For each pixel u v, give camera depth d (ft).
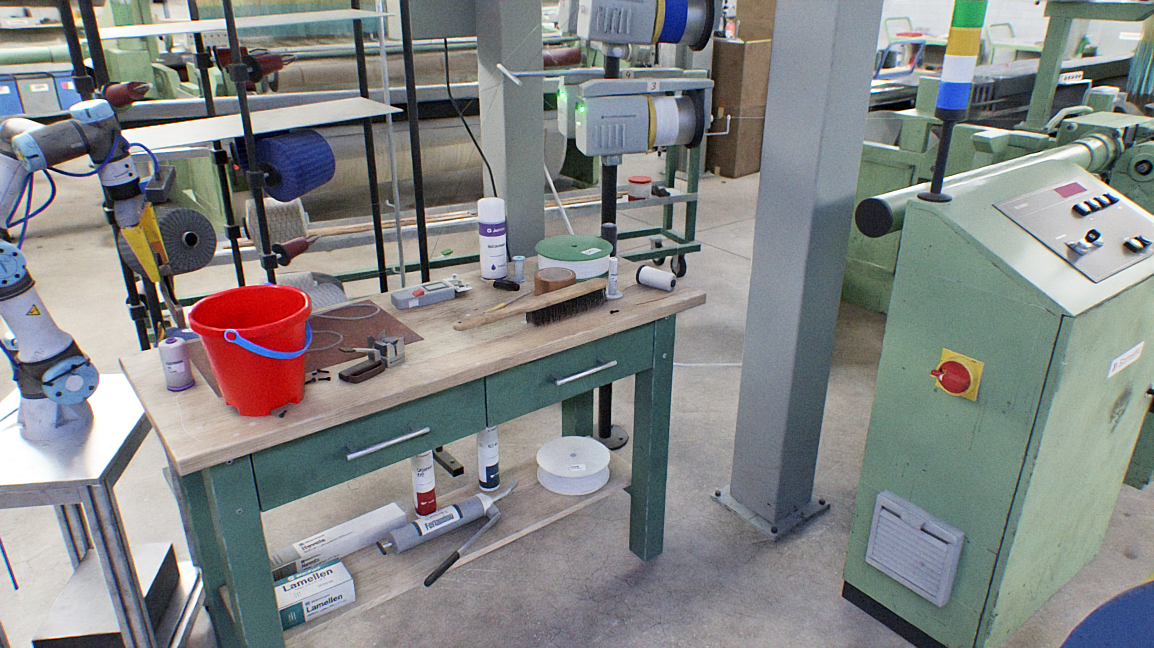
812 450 7.842
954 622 6.147
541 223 10.700
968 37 5.090
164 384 4.984
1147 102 10.496
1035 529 5.838
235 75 6.339
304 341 4.699
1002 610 5.991
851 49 6.193
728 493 8.299
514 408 5.798
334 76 14.702
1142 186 7.913
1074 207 5.958
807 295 6.917
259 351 4.375
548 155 18.027
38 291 13.319
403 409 5.206
